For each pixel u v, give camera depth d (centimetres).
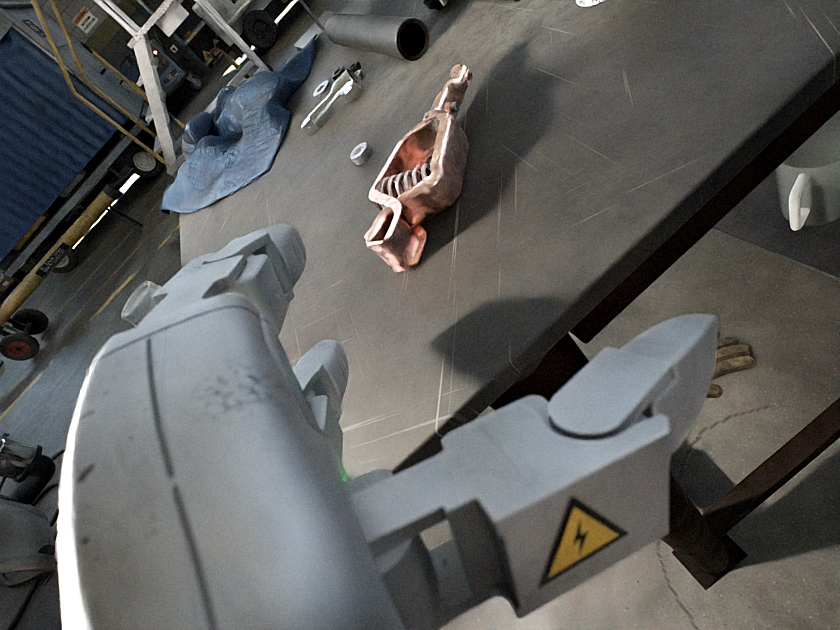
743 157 18.1
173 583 5.2
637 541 8.3
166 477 6.0
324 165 41.3
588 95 24.5
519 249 21.7
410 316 23.9
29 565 92.4
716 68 20.3
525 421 8.5
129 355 8.2
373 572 6.1
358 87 43.9
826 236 76.2
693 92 20.4
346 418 22.8
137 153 533.5
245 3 511.0
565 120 24.6
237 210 49.3
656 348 9.6
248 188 51.0
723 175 18.2
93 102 485.9
